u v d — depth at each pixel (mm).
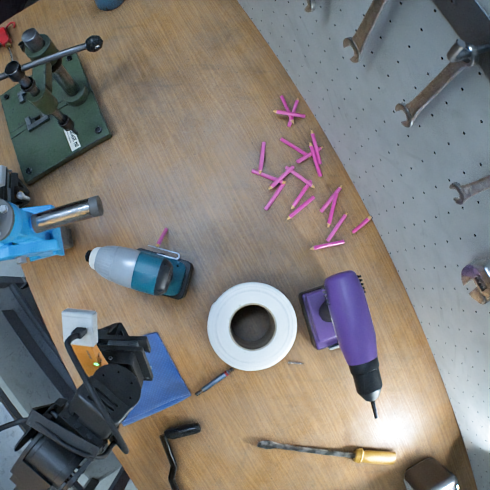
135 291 807
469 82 323
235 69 849
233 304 699
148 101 842
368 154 636
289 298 806
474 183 351
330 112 694
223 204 822
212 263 812
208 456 776
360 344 554
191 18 862
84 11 867
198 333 800
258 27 784
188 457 776
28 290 1700
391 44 413
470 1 252
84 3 870
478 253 449
